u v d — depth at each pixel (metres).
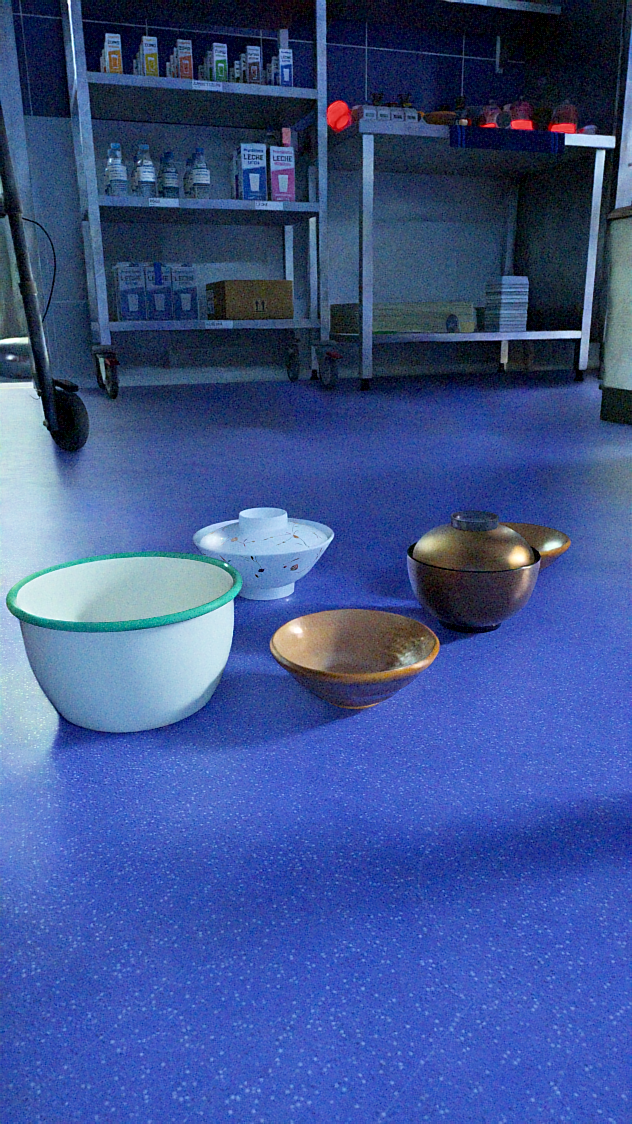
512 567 0.654
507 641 0.674
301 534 0.770
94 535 1.026
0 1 2.859
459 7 3.131
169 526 1.065
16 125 2.980
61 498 1.243
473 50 3.443
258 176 2.810
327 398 2.722
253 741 0.521
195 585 0.620
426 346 3.756
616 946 0.348
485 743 0.514
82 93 2.536
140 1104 0.281
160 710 0.523
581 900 0.375
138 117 2.980
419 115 2.805
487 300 3.265
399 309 3.171
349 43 3.276
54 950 0.350
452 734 0.526
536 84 3.451
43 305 3.179
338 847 0.415
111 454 1.645
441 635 0.689
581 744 0.511
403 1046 0.302
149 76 2.584
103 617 0.625
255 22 2.999
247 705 0.569
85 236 3.052
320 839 0.422
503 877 0.391
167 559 0.624
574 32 3.185
